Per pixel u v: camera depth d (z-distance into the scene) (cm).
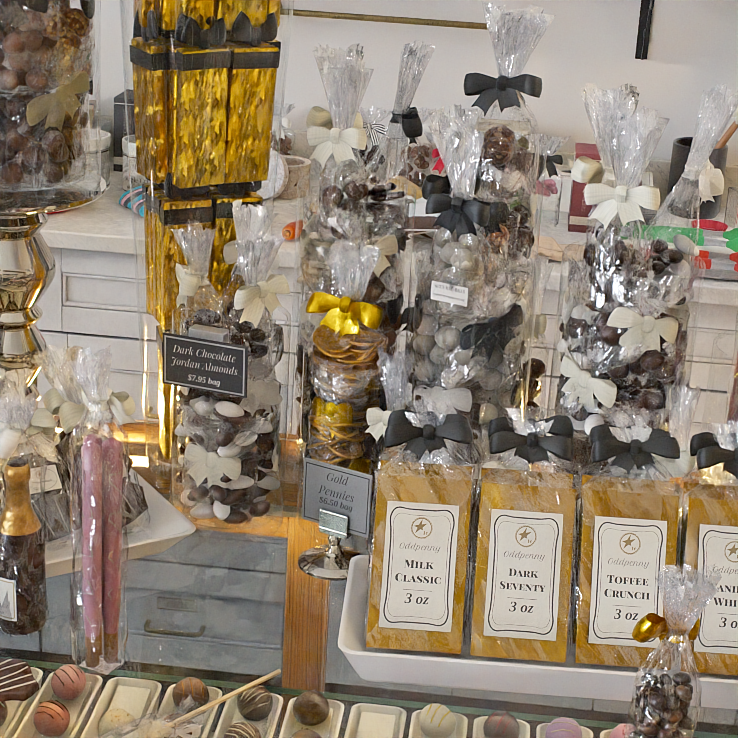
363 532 141.8
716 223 295.6
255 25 145.4
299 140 314.8
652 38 303.3
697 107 306.7
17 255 153.6
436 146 312.4
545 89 308.6
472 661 123.6
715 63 303.6
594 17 303.1
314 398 145.6
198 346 139.5
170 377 141.4
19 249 153.7
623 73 306.0
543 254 268.4
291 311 275.5
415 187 294.1
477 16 305.4
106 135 295.0
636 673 123.2
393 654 123.9
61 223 275.8
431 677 125.4
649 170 309.5
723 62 303.4
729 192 296.8
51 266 156.2
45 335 281.0
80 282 277.8
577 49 305.5
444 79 310.1
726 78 304.3
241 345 138.3
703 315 267.2
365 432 148.8
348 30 308.9
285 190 298.1
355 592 133.9
